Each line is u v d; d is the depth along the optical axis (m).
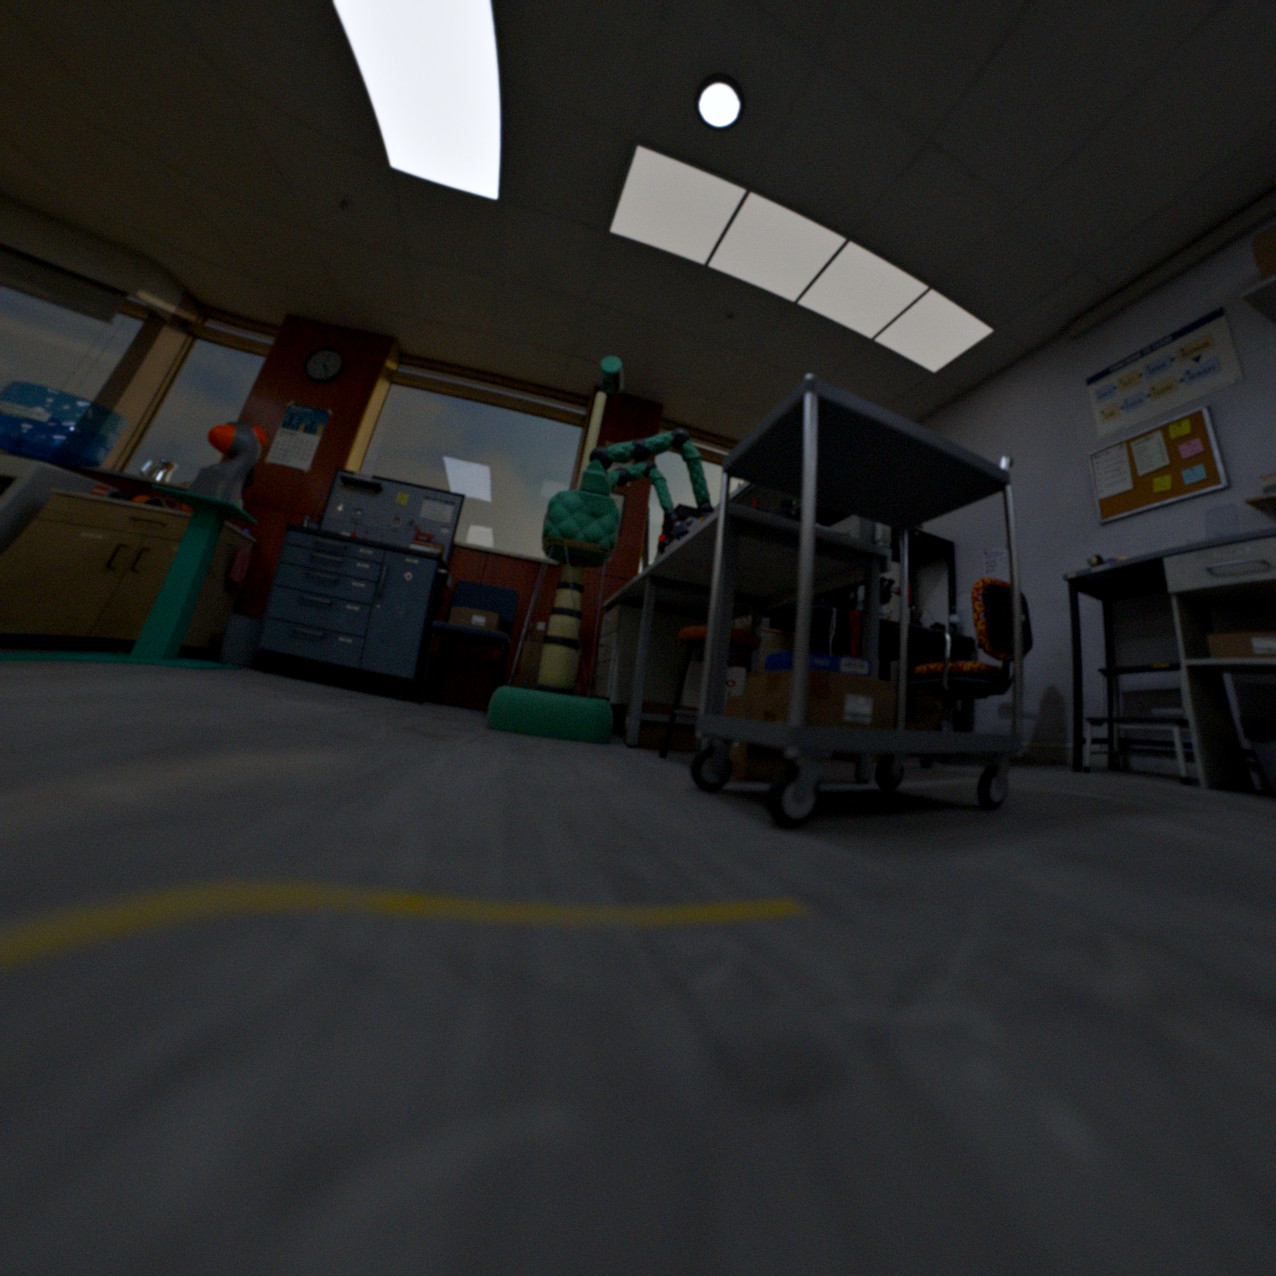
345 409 3.073
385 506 3.035
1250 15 1.457
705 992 0.255
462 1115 0.155
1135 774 1.648
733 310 2.924
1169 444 1.906
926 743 0.863
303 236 2.389
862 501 1.353
